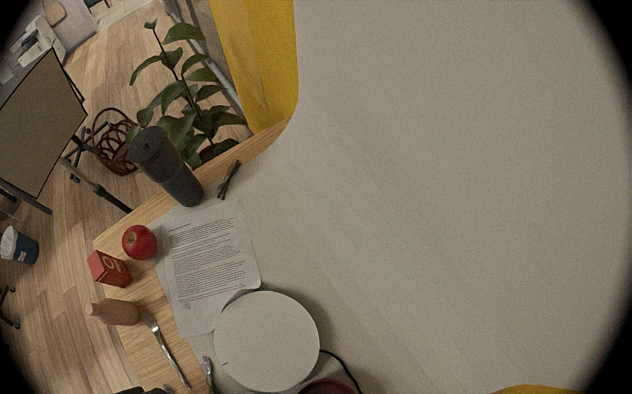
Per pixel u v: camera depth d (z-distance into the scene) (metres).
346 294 0.489
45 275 1.206
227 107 1.130
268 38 0.559
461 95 0.210
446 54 0.197
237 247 0.540
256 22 0.559
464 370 0.368
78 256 1.281
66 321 1.075
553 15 0.089
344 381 0.412
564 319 0.180
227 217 0.570
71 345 1.006
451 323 0.393
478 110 0.202
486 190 0.242
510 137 0.183
